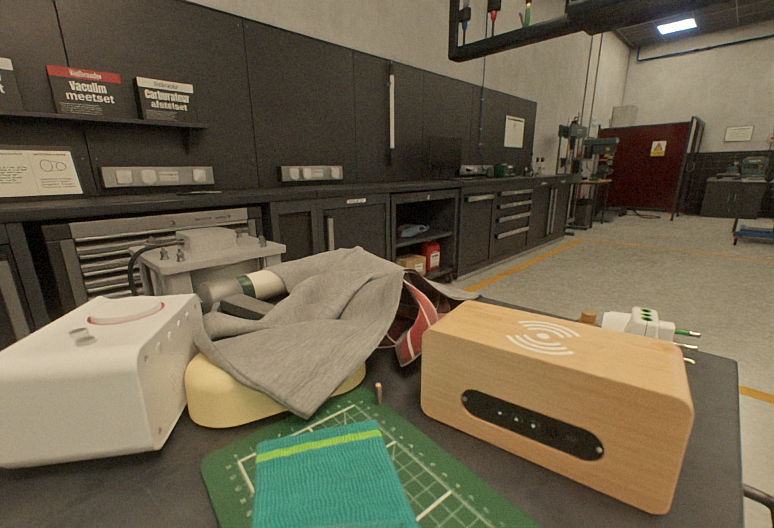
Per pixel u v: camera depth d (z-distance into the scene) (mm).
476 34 4200
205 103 2274
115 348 215
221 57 2292
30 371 202
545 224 5057
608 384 189
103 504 203
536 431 221
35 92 1737
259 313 421
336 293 506
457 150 3881
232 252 1231
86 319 258
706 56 7781
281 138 2682
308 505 193
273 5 2485
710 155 8039
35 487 214
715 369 326
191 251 1231
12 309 1327
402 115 3544
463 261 3646
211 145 2345
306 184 2908
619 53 8151
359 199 2481
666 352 213
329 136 2982
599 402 194
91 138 1914
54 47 1755
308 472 215
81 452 217
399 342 322
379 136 3378
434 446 237
